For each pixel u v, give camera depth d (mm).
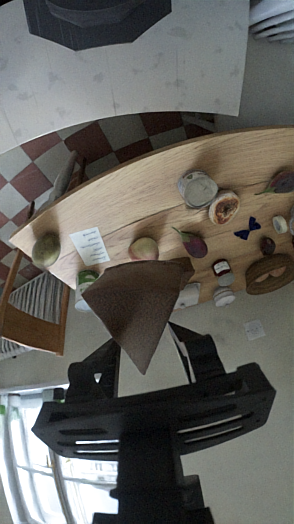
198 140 275
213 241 549
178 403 82
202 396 101
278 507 449
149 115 641
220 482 598
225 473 610
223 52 109
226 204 392
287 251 643
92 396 115
